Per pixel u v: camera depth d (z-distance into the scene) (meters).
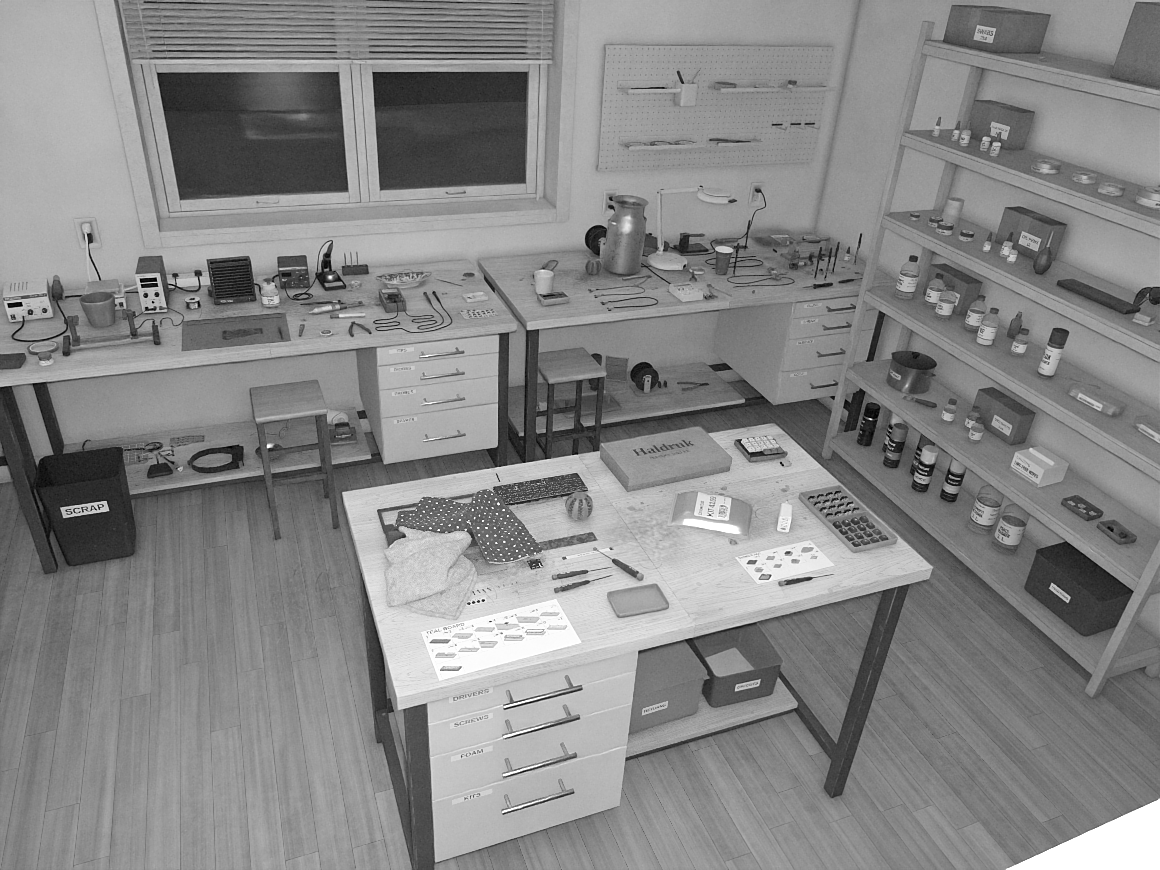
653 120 3.811
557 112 3.691
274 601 3.080
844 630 3.115
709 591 1.948
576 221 3.943
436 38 3.416
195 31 3.133
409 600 1.844
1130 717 2.840
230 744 2.558
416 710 1.721
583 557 2.026
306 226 3.516
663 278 3.767
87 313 3.019
